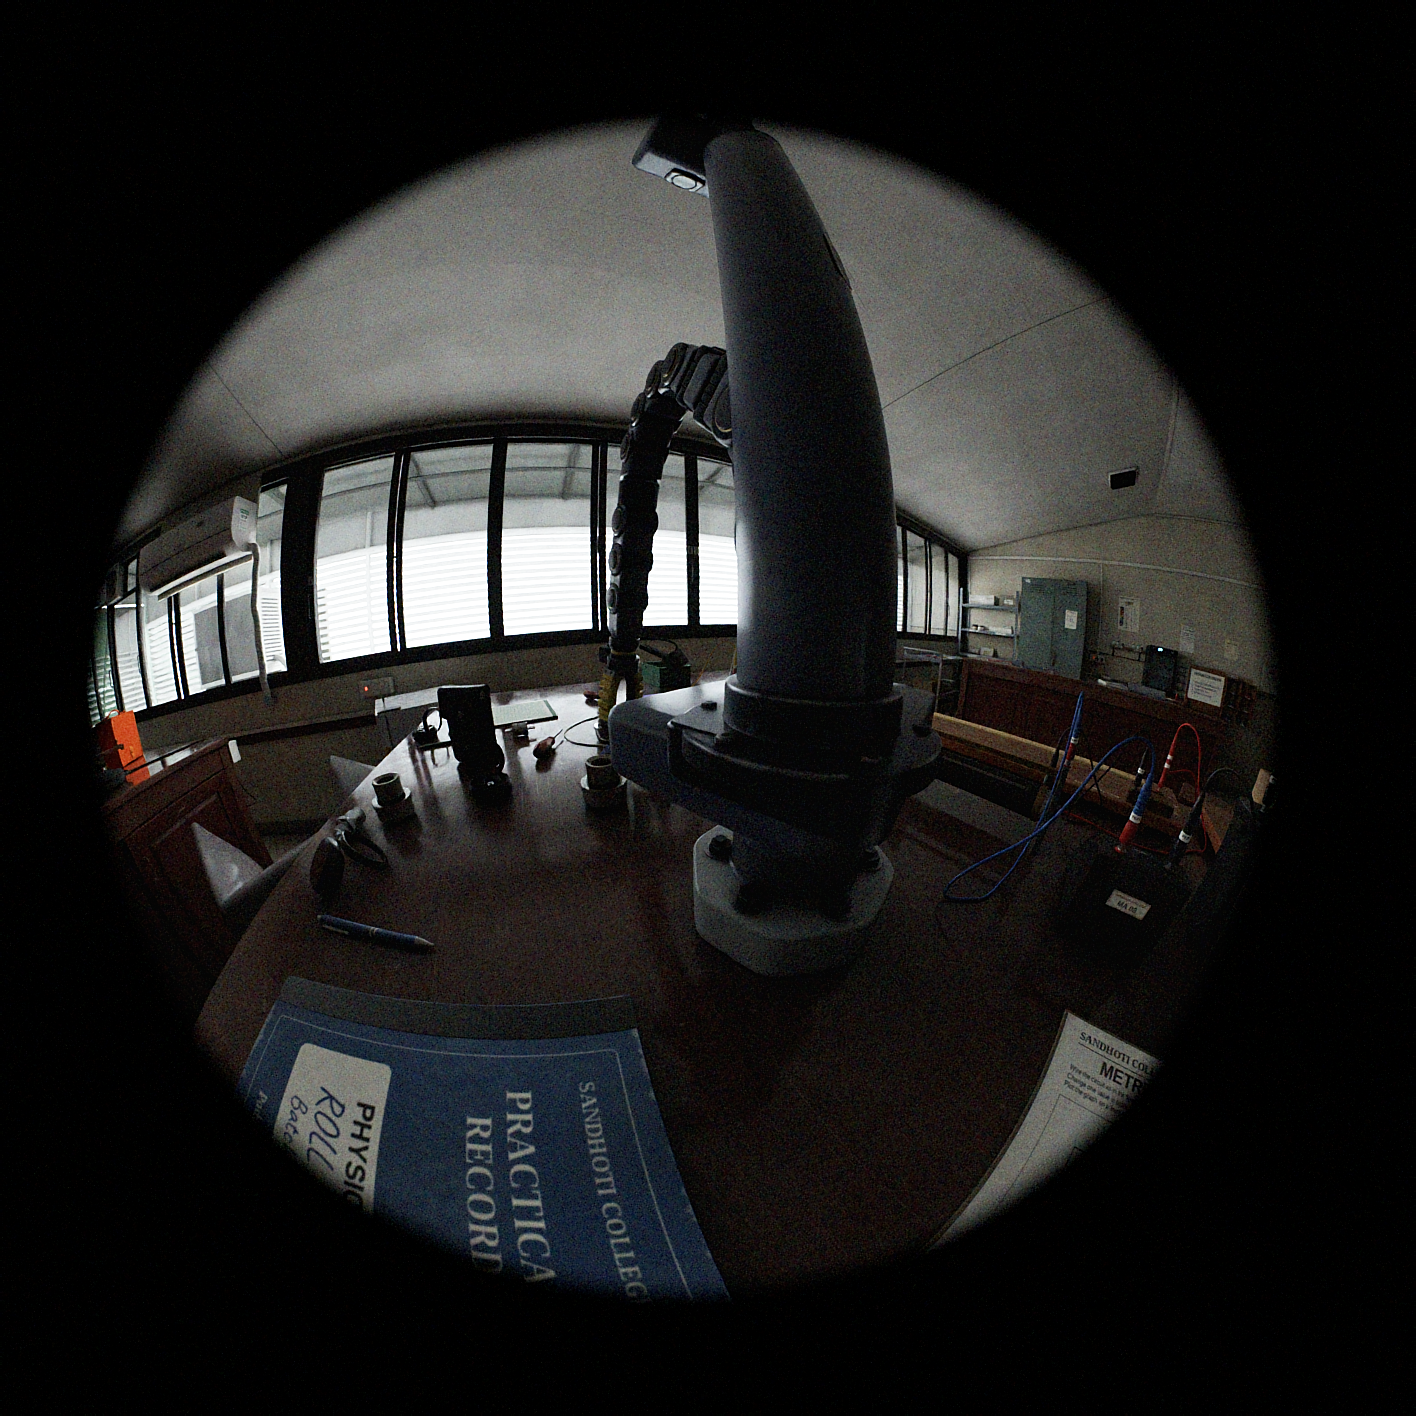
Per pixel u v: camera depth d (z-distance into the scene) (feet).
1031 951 0.433
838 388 0.195
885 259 1.288
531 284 1.800
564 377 3.743
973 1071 0.244
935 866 0.854
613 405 4.703
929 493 7.619
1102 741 4.097
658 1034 0.468
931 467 6.244
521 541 8.319
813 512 0.235
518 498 7.887
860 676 0.264
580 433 5.089
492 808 1.290
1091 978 0.261
